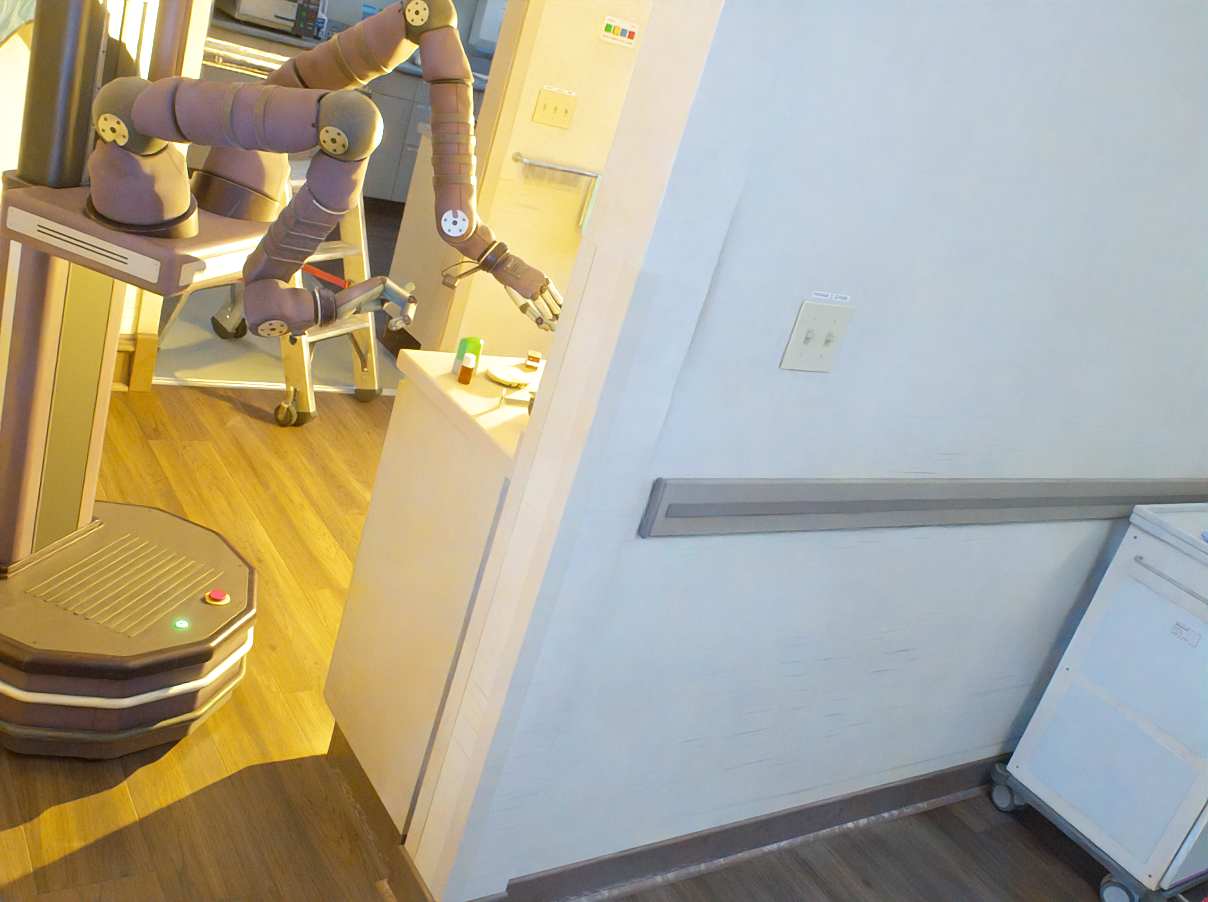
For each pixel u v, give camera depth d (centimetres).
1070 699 263.2
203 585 223.7
